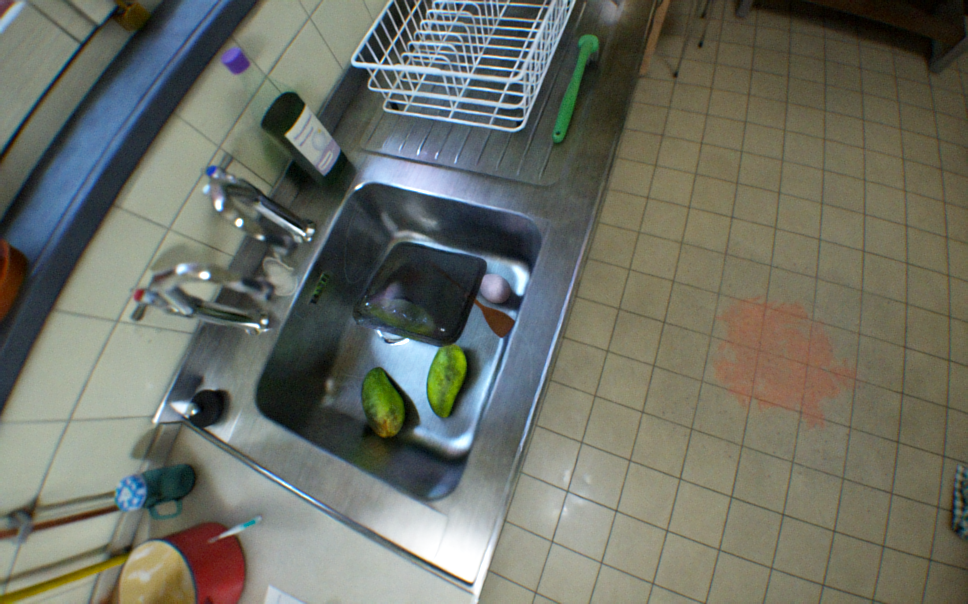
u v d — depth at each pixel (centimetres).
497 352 61.0
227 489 44.6
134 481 37.9
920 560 89.5
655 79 161.7
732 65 157.2
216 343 51.5
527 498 116.7
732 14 167.4
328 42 54.9
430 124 58.9
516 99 57.4
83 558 38.6
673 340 124.5
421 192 54.2
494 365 60.3
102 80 37.8
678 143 148.9
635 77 53.6
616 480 113.9
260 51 44.8
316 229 55.3
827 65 148.9
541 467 119.1
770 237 129.6
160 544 39.3
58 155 34.5
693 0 174.6
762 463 107.6
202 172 39.5
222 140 44.1
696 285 129.1
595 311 132.6
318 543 40.6
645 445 115.6
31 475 31.9
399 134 59.4
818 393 110.6
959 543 88.2
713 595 98.7
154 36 38.5
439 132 58.0
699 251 132.8
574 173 50.4
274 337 50.5
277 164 53.5
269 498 43.3
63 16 32.3
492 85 59.4
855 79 144.2
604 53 57.2
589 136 52.0
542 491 116.6
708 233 134.3
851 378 109.9
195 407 45.6
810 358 114.4
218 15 37.1
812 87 146.6
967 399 100.1
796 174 135.4
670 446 114.2
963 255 113.8
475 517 38.8
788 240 128.0
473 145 55.9
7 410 29.0
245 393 48.5
